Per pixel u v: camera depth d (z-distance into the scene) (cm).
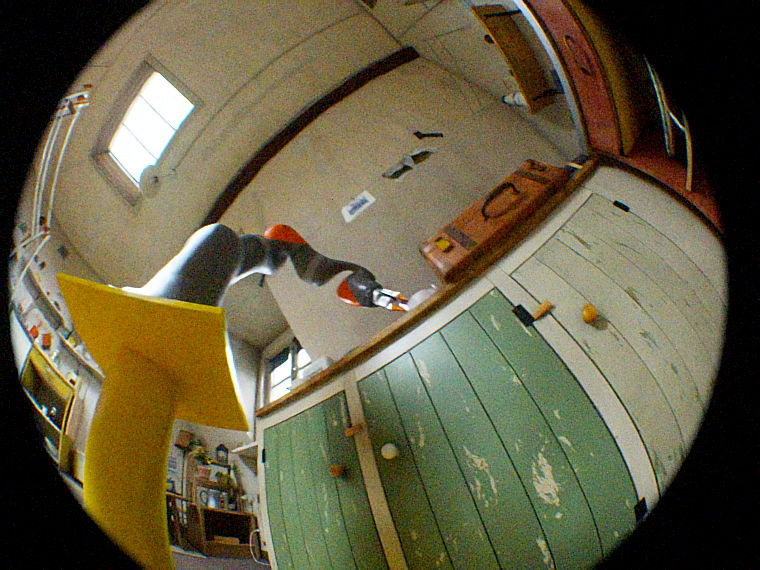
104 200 106.6
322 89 131.4
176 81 80.3
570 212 38.8
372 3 71.5
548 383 26.6
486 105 100.2
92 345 15.1
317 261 86.7
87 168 71.1
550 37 14.2
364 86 127.0
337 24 92.3
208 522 73.3
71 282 9.6
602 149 29.3
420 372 44.2
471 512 20.3
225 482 106.5
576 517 8.2
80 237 104.4
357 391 50.8
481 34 55.2
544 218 43.9
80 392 62.3
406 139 115.7
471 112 103.5
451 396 36.9
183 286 30.1
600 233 30.6
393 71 120.6
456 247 51.8
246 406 164.3
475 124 102.9
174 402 21.1
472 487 23.6
